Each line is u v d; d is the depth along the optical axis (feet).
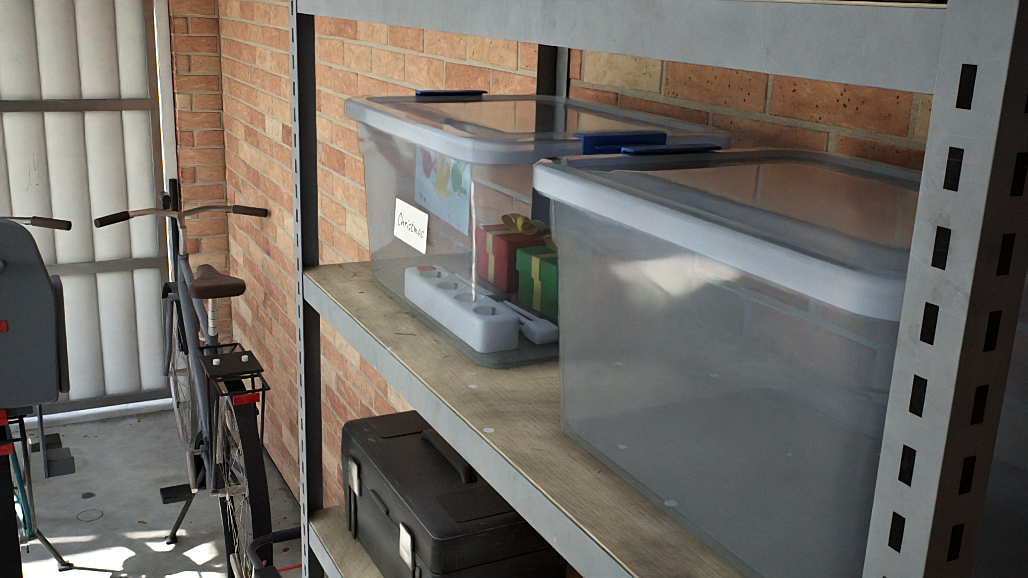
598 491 2.947
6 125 12.819
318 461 5.519
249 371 9.309
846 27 1.734
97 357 14.078
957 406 1.609
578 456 3.165
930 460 1.649
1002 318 1.602
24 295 7.707
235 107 12.967
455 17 3.158
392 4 3.629
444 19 3.234
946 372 1.604
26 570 10.412
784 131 4.020
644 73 4.837
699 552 2.642
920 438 1.664
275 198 11.532
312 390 5.393
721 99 4.343
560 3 2.579
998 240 1.548
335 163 9.376
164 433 13.663
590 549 2.707
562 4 2.571
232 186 13.621
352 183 9.017
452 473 4.772
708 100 4.422
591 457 3.161
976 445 1.658
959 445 1.637
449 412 3.509
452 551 4.276
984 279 1.557
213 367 9.353
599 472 3.064
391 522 4.698
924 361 1.641
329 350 10.139
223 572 10.507
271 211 11.769
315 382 5.388
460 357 3.977
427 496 4.548
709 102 4.421
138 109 13.400
